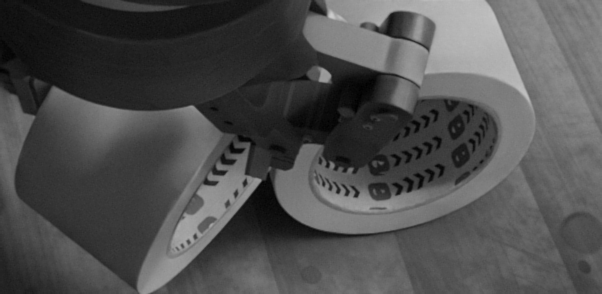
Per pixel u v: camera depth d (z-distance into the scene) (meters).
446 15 0.537
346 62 0.323
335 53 0.322
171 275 0.466
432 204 0.594
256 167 0.404
